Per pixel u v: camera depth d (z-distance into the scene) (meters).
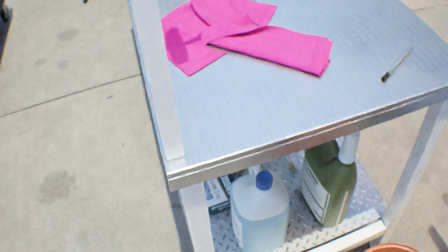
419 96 0.711
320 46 0.807
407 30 0.851
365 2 0.934
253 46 0.797
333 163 1.041
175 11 0.931
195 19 0.899
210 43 0.826
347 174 1.018
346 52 0.799
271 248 1.142
